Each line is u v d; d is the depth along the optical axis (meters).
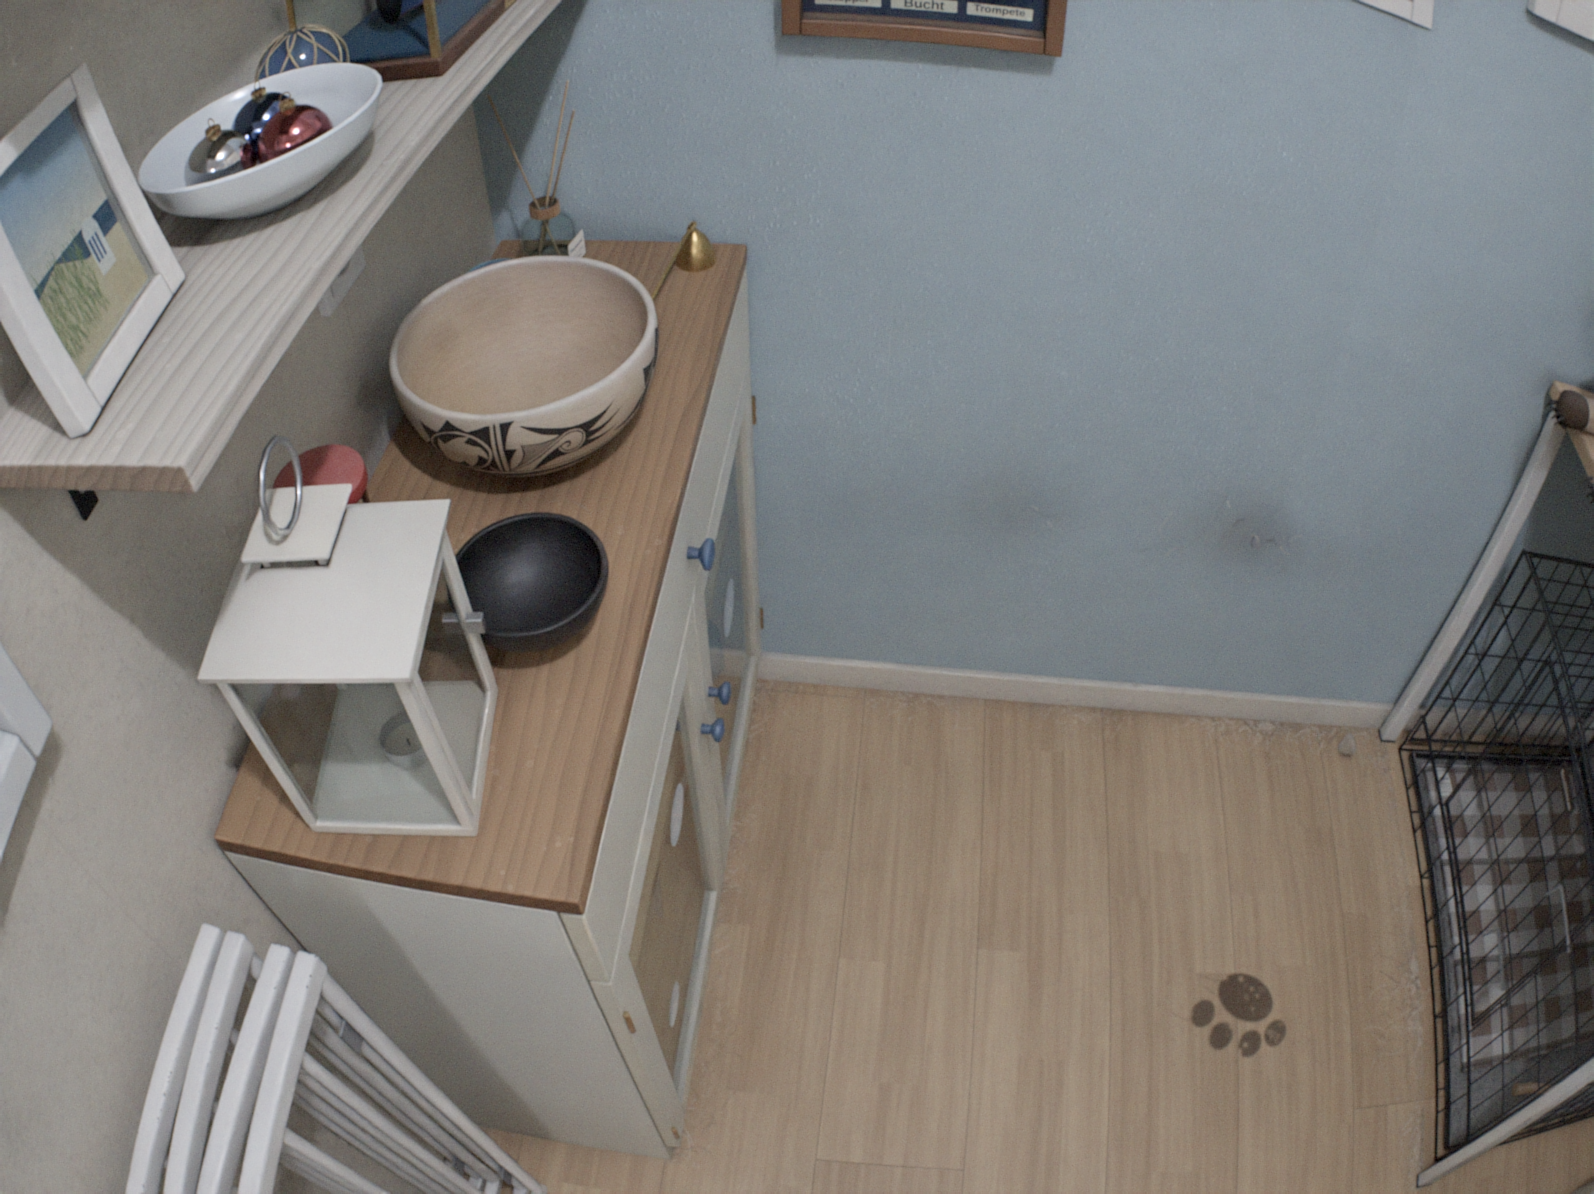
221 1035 0.620
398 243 0.986
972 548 1.547
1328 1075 1.355
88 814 0.595
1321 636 1.591
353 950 0.863
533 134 1.127
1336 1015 1.414
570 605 0.844
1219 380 1.269
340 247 0.558
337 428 0.919
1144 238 1.139
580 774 0.774
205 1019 0.618
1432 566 1.443
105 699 0.615
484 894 0.723
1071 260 1.177
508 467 0.890
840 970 1.501
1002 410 1.355
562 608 0.846
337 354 0.900
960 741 1.737
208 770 0.750
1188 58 0.962
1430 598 1.493
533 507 0.940
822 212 1.173
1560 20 0.730
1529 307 1.078
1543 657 1.551
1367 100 0.942
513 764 0.779
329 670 0.591
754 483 1.473
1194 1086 1.368
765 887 1.583
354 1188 0.755
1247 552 1.481
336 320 0.888
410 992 0.924
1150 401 1.311
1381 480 1.342
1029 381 1.315
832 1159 1.329
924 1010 1.461
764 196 1.166
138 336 0.494
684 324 1.102
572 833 0.744
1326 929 1.505
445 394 0.981
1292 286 1.149
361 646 0.591
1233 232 1.111
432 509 0.664
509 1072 1.087
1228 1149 1.302
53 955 0.541
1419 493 1.346
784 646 1.763
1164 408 1.315
